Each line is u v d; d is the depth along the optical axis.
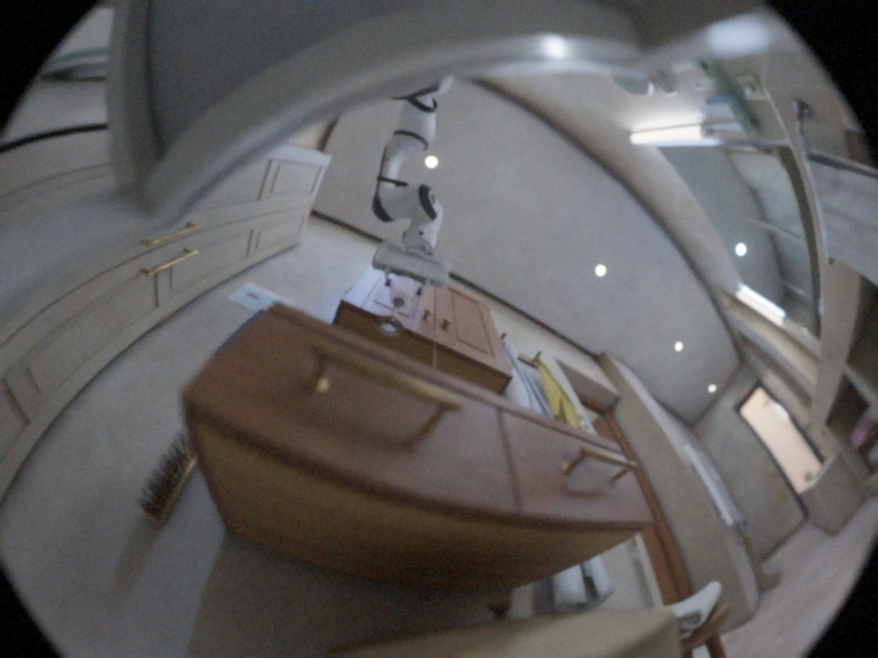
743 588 0.395
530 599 0.435
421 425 0.247
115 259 0.281
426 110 0.569
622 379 2.128
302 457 0.170
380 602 0.342
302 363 0.236
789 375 1.335
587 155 1.630
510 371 0.902
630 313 2.251
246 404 0.173
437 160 1.672
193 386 0.155
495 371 0.871
